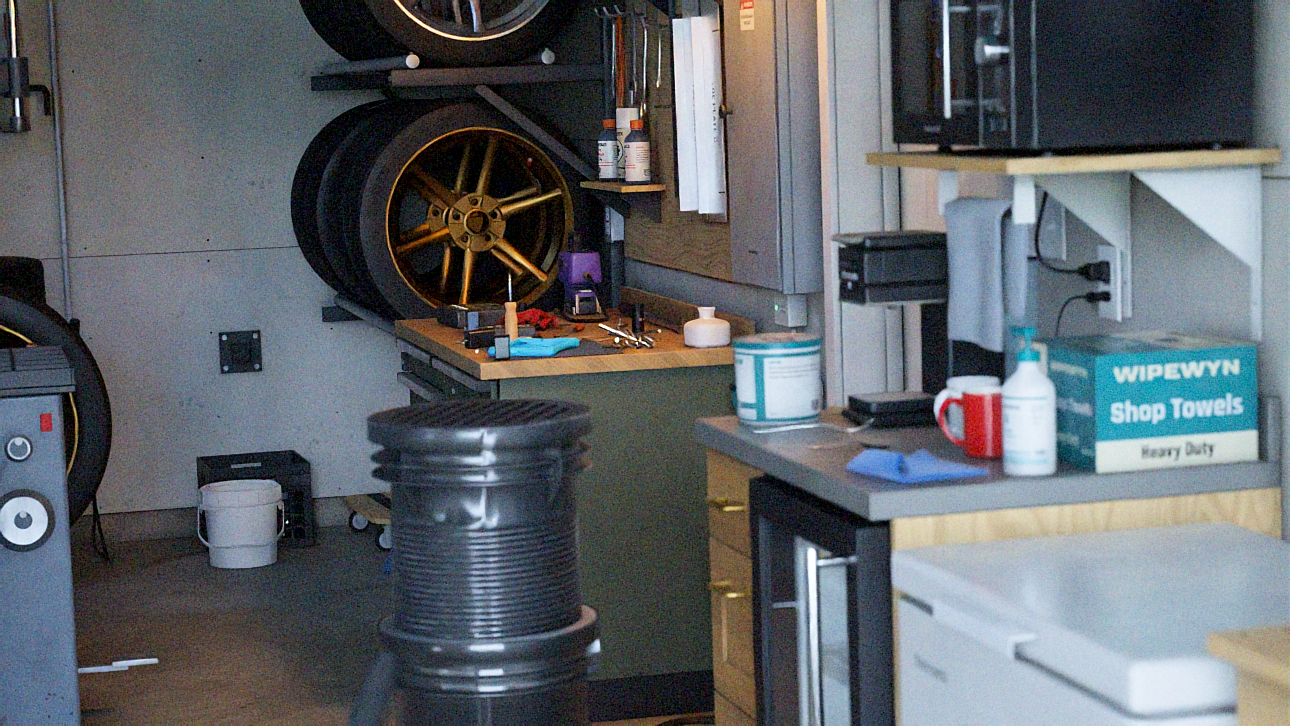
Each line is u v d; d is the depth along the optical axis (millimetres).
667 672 5939
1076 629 2860
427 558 3935
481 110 7084
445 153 8688
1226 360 3554
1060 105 3466
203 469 8337
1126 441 3523
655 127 6645
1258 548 3300
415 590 3957
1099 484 3498
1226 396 3559
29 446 5528
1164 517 3529
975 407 3674
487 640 3913
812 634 3471
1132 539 3393
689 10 6153
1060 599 3024
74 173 8375
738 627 4143
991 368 4073
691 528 5920
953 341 4051
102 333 8449
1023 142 3459
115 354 8466
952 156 3651
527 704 3942
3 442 5562
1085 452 3547
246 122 8504
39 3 8294
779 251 5419
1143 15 3485
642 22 6414
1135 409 3522
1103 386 3505
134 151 8418
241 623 7149
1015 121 3453
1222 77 3525
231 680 6455
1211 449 3561
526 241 7537
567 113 7706
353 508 8416
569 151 7074
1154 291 3930
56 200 8369
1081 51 3467
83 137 8371
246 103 8498
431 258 8712
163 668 6617
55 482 5599
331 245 7924
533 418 3952
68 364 5668
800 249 5425
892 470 3490
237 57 8476
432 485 3883
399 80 6914
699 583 5938
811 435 3982
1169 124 3511
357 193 7044
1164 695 2694
